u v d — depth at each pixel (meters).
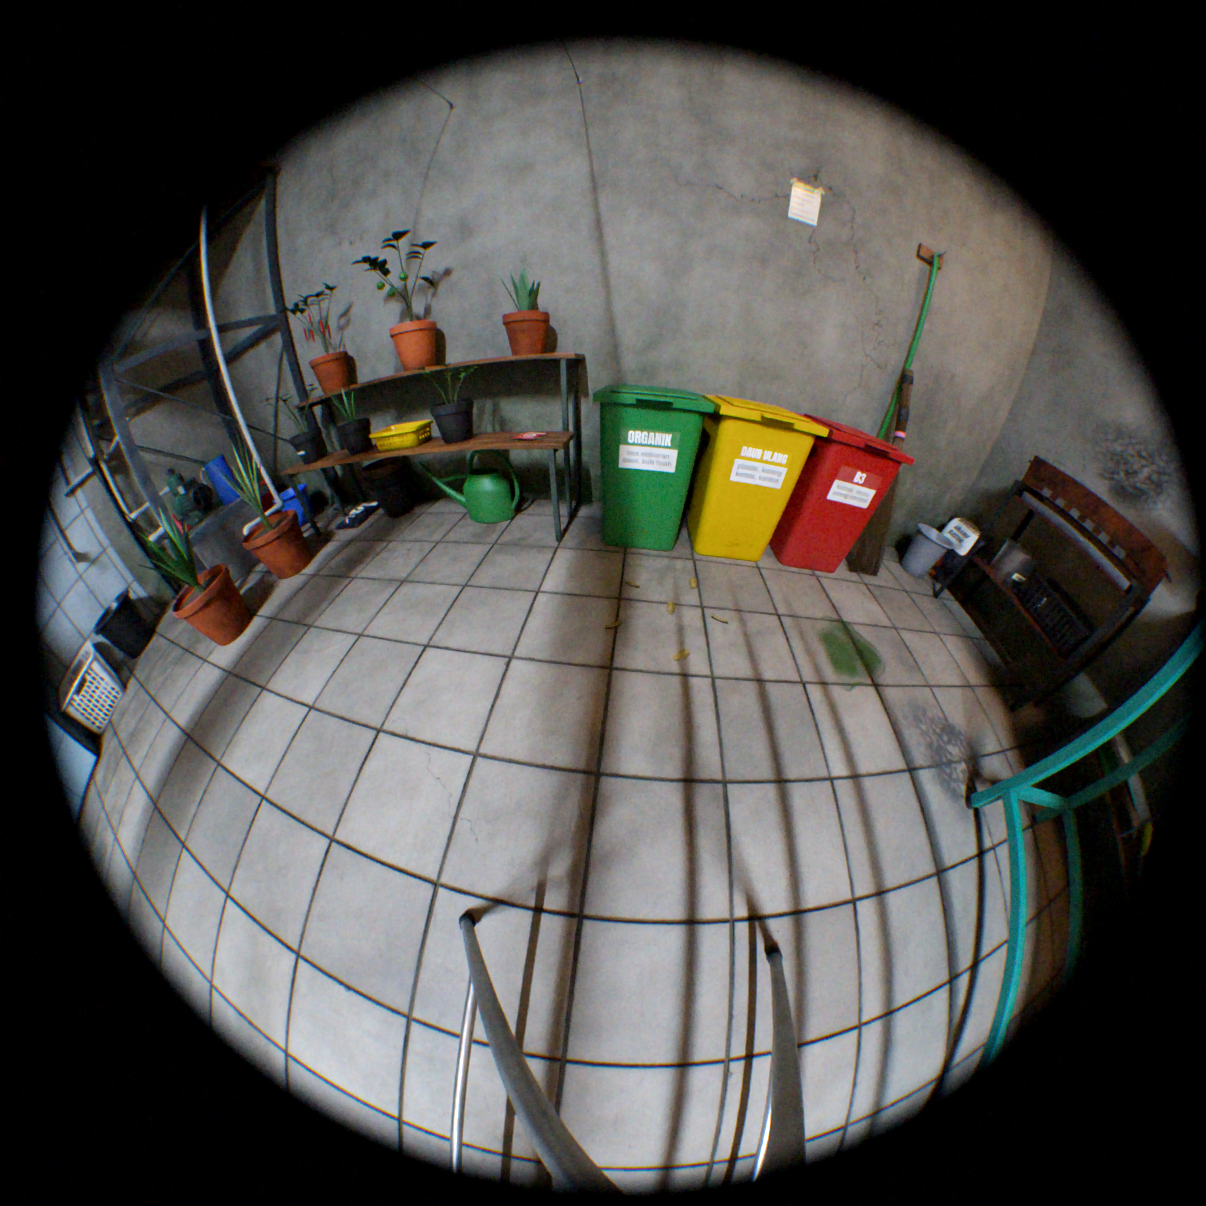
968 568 1.011
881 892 0.343
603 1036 0.216
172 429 0.520
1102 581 0.343
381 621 0.755
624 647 0.743
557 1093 0.135
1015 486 0.574
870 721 0.604
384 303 0.685
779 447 0.737
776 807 0.480
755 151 0.289
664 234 0.569
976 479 0.913
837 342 0.731
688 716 0.618
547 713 0.607
